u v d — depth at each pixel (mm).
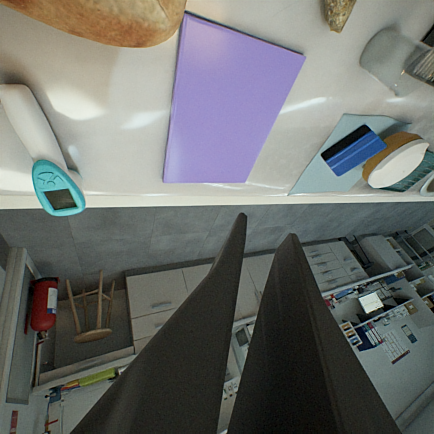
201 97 293
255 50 271
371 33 314
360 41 318
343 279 3441
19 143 272
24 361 1518
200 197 469
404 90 425
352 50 324
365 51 333
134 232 1952
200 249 2636
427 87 441
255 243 3053
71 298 2096
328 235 3863
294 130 410
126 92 268
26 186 319
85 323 2192
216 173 415
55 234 1649
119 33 178
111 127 294
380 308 4015
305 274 69
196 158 371
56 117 263
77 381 1715
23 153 282
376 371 3372
